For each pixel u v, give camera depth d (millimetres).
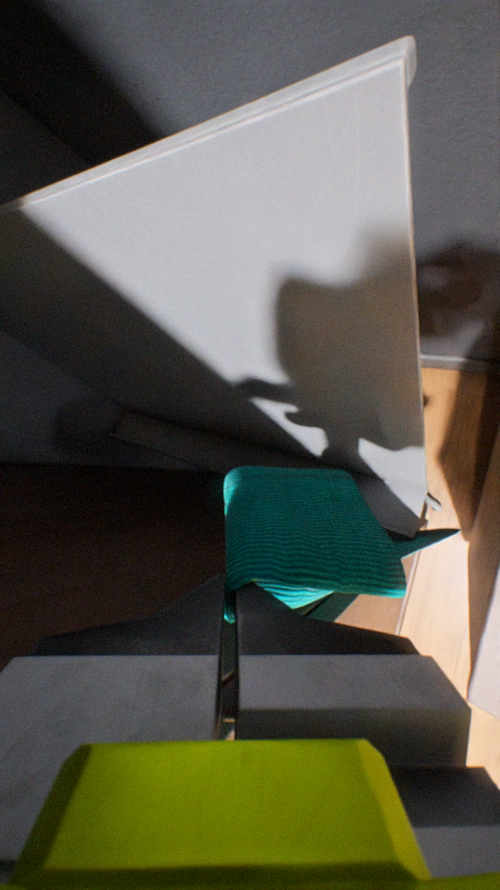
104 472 566
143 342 272
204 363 263
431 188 392
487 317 661
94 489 453
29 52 346
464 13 239
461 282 565
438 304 657
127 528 344
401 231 104
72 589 217
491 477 673
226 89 334
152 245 157
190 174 114
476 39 252
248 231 127
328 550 128
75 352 379
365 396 209
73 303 255
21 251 212
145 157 117
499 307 615
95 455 599
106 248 173
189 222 134
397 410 209
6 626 173
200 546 343
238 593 103
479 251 479
